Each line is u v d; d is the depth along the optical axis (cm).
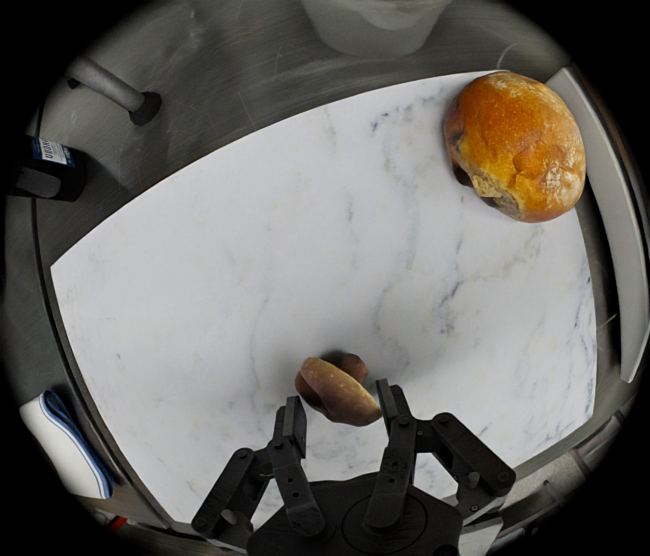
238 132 18.8
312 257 18.7
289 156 18.3
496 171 13.2
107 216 20.5
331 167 18.1
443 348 18.3
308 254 18.7
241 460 12.7
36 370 24.1
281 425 15.7
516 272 17.3
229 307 19.5
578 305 16.8
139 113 18.2
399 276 18.2
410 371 18.6
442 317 18.1
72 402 23.3
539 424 17.8
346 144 17.9
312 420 19.6
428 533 7.1
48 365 23.4
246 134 18.8
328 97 18.0
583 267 16.6
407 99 17.2
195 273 19.6
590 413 17.1
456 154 14.9
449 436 11.5
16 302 23.8
